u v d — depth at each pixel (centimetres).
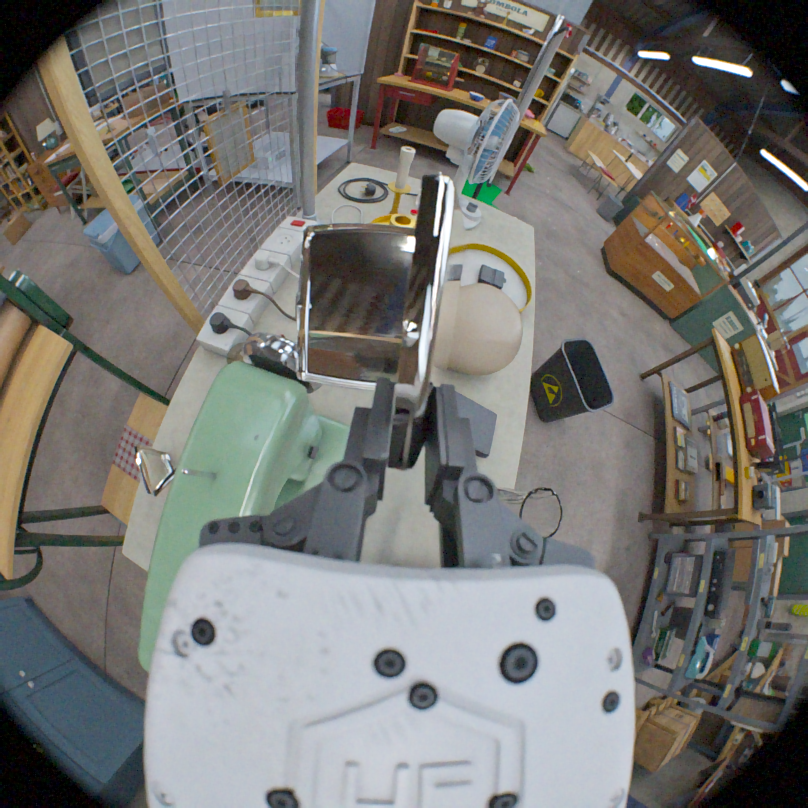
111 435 97.0
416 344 7.8
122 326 113.9
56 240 115.1
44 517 32.8
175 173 136.3
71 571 65.8
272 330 51.4
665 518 119.5
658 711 75.9
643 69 174.3
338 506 6.8
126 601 73.5
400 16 98.0
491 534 6.6
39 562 22.1
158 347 116.2
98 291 115.3
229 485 18.4
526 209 219.3
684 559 108.9
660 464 158.3
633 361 182.9
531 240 78.1
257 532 6.6
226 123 48.0
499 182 229.4
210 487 18.0
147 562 33.0
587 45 193.3
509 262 67.2
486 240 72.4
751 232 150.3
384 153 209.8
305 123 34.7
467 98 146.7
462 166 56.4
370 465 8.0
